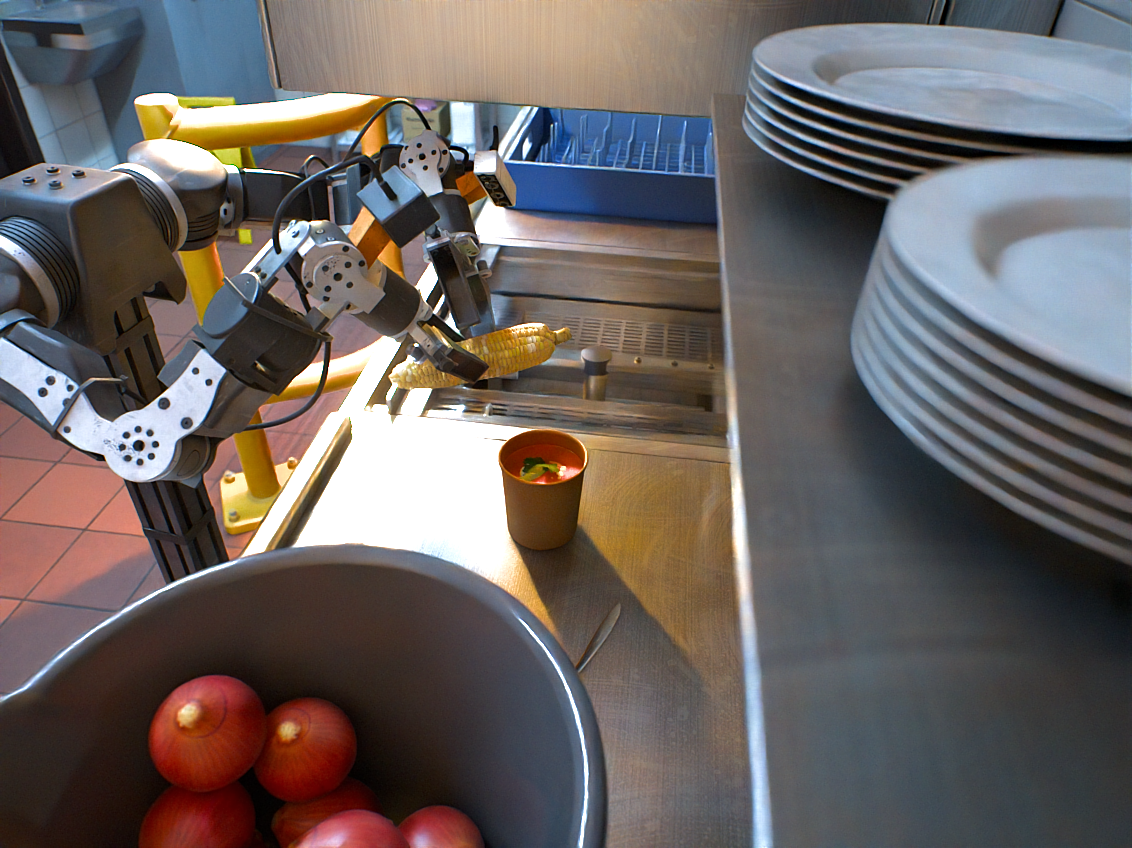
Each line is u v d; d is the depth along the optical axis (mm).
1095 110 458
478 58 771
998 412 215
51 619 1886
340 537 898
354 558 546
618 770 685
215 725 490
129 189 792
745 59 742
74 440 657
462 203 864
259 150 4394
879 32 549
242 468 2139
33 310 718
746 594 215
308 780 539
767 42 502
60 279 742
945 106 455
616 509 949
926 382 241
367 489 965
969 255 254
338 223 1042
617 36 744
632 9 729
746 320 336
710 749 703
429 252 799
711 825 649
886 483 253
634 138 1923
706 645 793
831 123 426
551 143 1877
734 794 671
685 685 755
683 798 666
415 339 764
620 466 1013
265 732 526
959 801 170
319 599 559
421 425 1070
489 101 794
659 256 1520
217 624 539
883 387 264
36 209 738
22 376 659
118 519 2160
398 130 4454
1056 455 216
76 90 3605
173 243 886
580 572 866
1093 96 481
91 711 487
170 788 527
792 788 171
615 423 1313
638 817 653
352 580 553
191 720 482
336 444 1009
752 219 425
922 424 249
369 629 574
